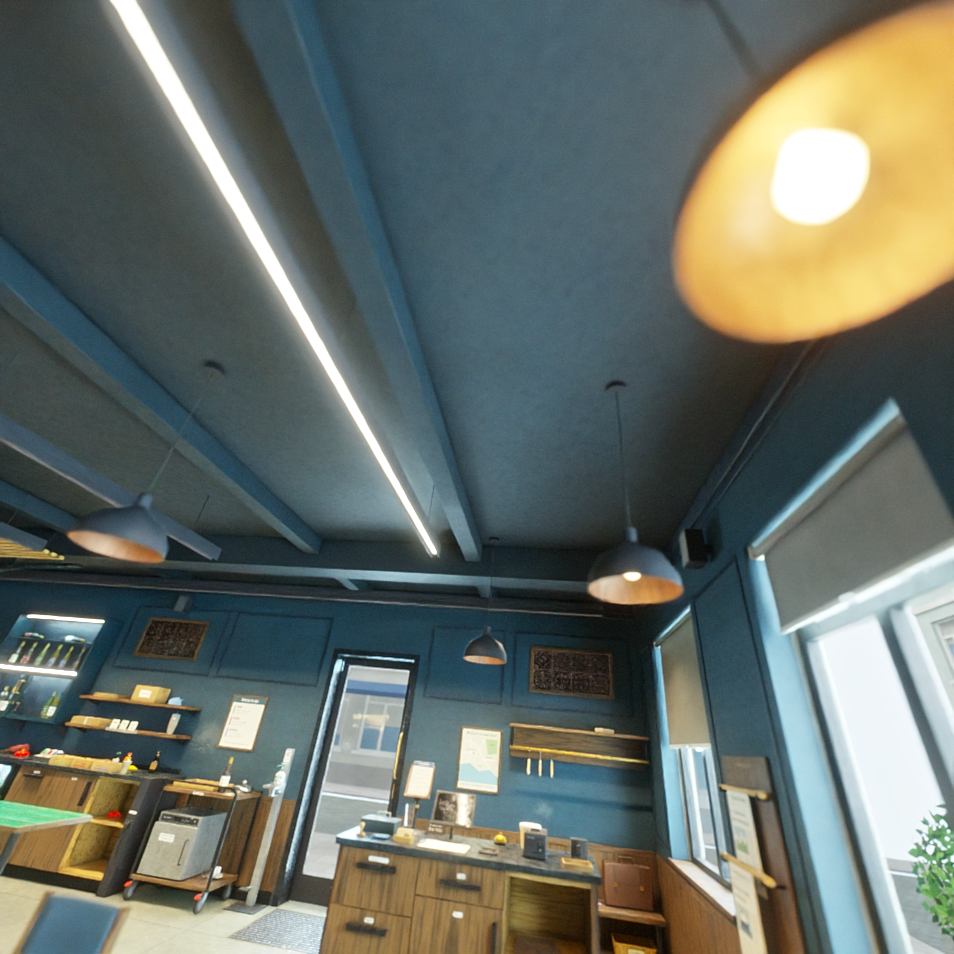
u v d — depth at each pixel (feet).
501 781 14.821
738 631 7.867
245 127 4.537
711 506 9.118
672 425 7.897
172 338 7.233
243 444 9.852
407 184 4.858
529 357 6.844
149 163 4.929
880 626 5.182
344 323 6.618
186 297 6.484
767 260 2.194
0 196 5.427
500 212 5.019
